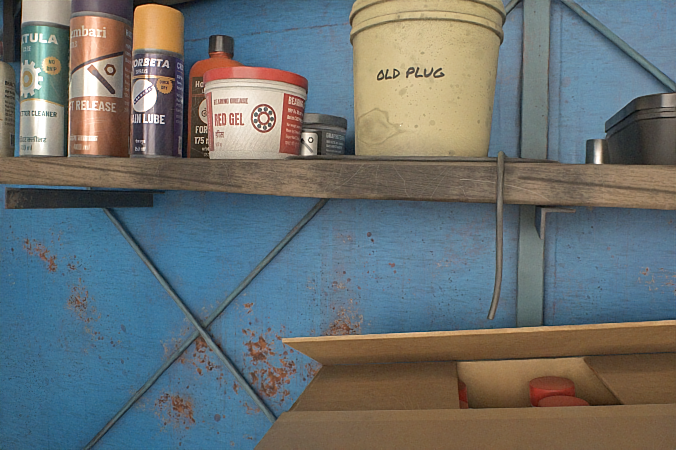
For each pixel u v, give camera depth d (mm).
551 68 671
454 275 721
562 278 676
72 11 568
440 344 536
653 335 499
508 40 687
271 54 797
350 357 615
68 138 579
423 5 440
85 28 560
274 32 795
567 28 663
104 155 572
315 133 625
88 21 559
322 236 782
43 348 971
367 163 437
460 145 457
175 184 496
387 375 607
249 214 820
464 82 451
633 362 570
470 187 410
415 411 479
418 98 449
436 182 419
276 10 792
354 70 502
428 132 451
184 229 860
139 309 895
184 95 850
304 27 779
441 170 417
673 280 635
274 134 505
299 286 797
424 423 451
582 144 663
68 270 944
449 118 451
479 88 460
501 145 695
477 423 441
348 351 575
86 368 939
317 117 622
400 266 745
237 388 839
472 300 714
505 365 624
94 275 924
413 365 636
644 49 636
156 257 880
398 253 745
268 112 499
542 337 504
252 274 808
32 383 984
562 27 665
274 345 814
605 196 379
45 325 967
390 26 452
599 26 633
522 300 674
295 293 799
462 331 490
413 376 594
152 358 890
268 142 504
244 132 498
